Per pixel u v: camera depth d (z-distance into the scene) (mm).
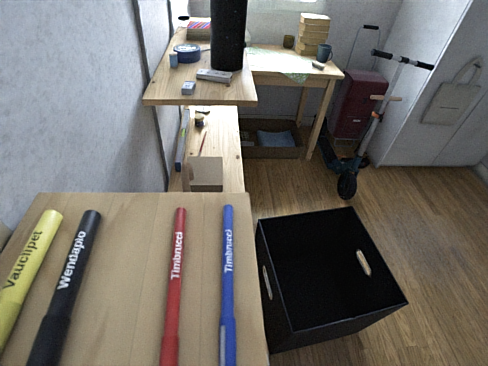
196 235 218
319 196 1753
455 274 1365
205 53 828
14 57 216
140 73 615
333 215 1137
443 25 1293
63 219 219
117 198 241
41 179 261
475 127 1711
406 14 1573
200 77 672
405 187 1865
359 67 1979
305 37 1590
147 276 189
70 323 157
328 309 1205
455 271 1378
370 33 1783
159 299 177
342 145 2194
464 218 1673
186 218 230
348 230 1156
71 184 322
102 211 228
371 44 1844
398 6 1648
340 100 1912
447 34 1272
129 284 183
